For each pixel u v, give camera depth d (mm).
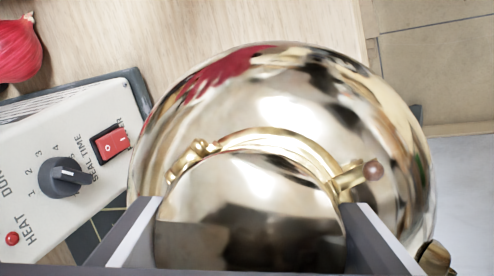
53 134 348
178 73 444
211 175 100
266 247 99
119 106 419
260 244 99
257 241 99
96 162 385
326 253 97
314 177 97
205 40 416
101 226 555
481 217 813
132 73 435
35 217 325
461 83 1175
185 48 428
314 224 97
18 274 56
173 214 102
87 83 464
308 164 109
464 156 1049
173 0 412
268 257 99
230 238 100
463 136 1151
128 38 450
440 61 1174
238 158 99
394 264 85
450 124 1225
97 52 474
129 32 447
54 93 471
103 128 397
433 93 1216
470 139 1124
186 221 102
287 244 98
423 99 1233
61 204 347
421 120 1163
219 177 100
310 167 106
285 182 97
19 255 310
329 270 97
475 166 992
